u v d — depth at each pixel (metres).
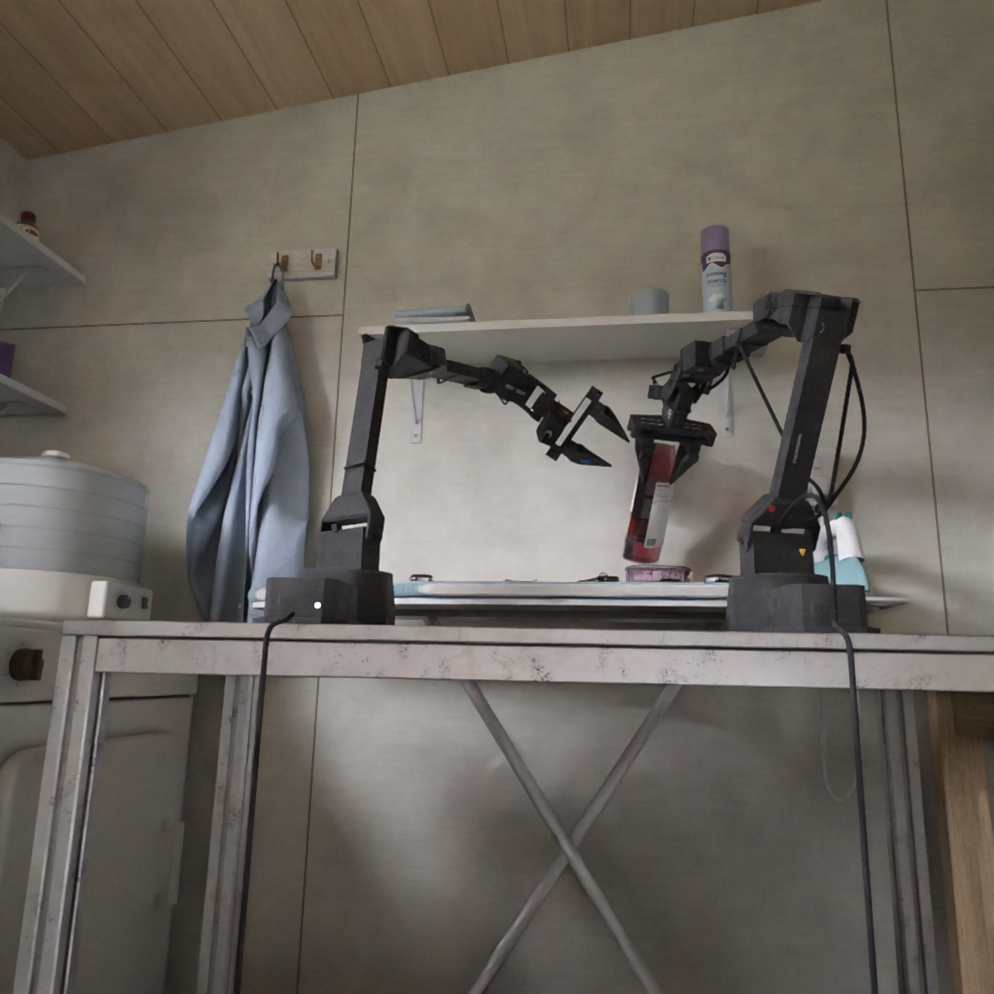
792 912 1.421
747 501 1.587
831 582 0.842
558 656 0.817
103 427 1.823
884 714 1.204
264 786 1.598
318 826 1.567
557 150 1.815
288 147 1.917
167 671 0.843
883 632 1.500
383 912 1.516
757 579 1.005
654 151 1.781
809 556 1.051
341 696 1.615
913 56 1.743
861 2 1.789
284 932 1.533
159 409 1.813
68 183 1.985
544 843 1.503
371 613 1.037
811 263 1.674
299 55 1.791
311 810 1.575
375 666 0.828
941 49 1.738
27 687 1.122
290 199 1.885
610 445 1.650
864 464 1.571
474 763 1.551
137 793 1.325
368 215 1.847
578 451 1.510
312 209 1.871
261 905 1.549
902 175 1.688
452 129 1.865
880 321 1.628
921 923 1.132
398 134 1.882
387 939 1.504
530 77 1.866
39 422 1.849
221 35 1.715
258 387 1.668
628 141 1.795
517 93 1.862
